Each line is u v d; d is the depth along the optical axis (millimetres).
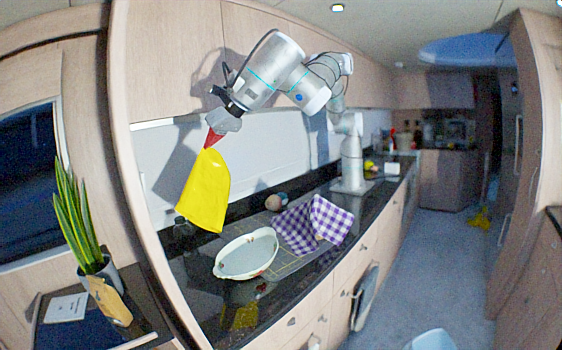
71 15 337
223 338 349
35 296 335
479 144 1957
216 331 369
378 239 973
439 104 2085
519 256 455
